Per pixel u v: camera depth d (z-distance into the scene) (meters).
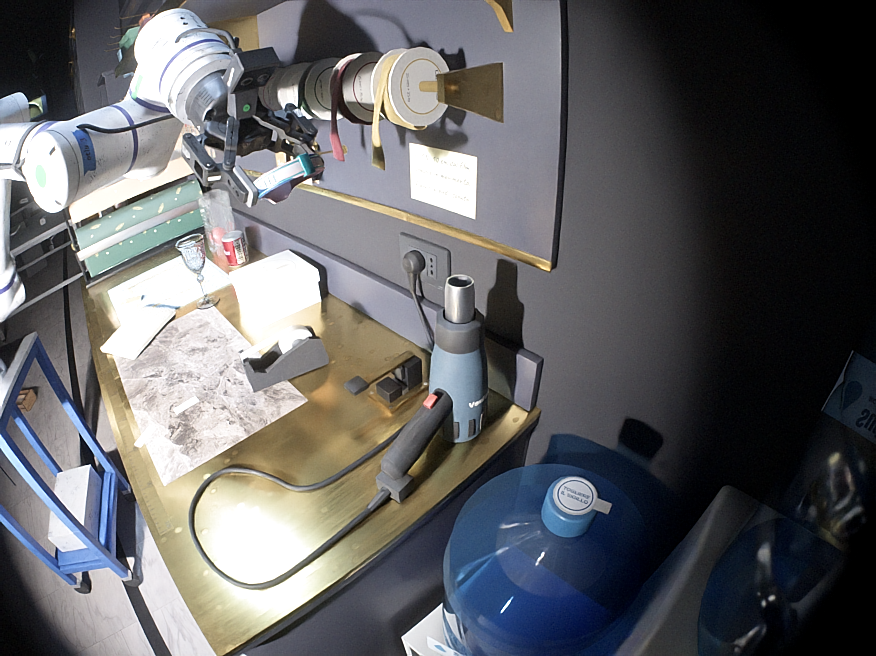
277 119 0.423
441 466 0.618
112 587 1.207
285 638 0.479
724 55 0.268
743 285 0.367
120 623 1.088
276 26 0.721
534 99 0.443
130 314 1.023
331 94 0.497
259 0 0.596
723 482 0.468
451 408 0.597
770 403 0.381
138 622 1.110
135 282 1.185
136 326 0.948
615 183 0.439
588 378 0.595
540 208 0.514
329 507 0.567
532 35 0.397
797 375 0.342
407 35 0.520
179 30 0.363
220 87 0.364
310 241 1.041
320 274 1.030
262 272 0.973
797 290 0.315
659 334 0.478
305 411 0.721
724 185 0.339
